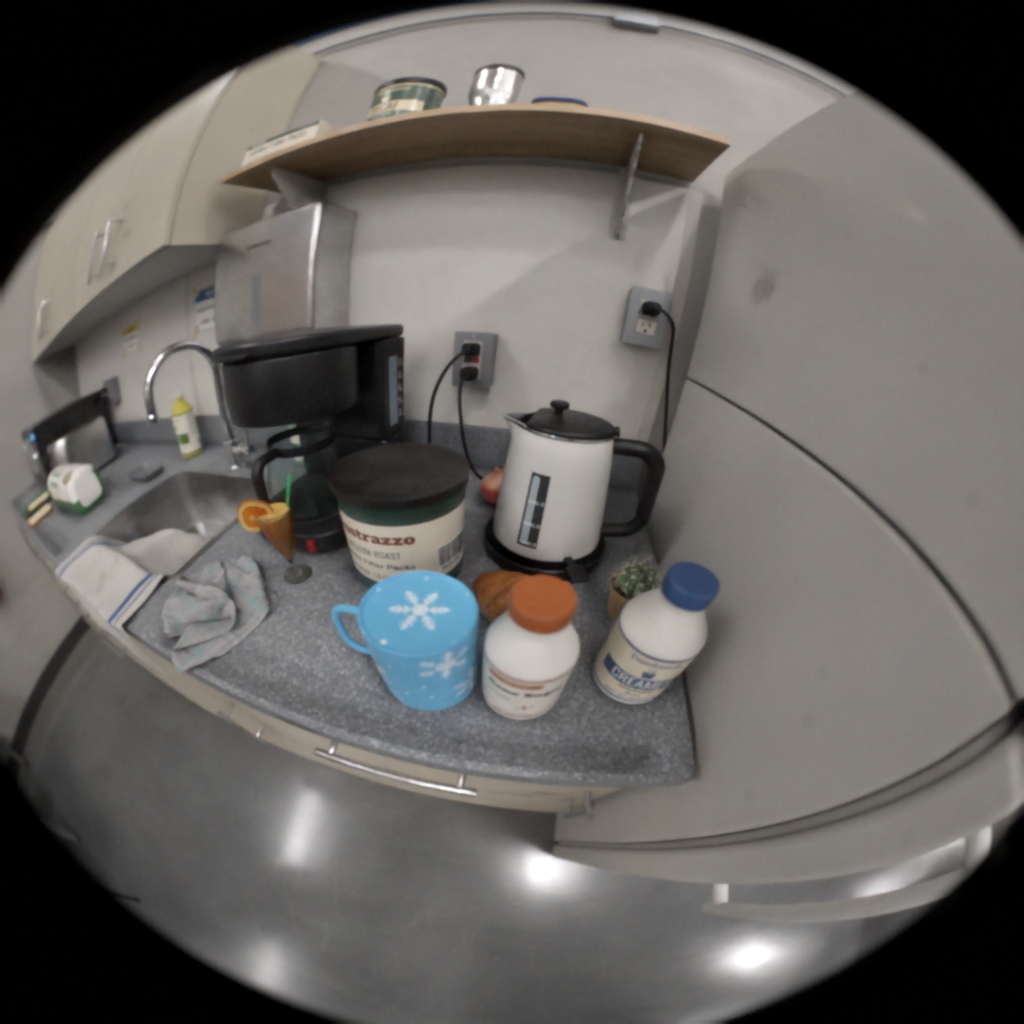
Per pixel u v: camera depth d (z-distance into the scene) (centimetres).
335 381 36.2
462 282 52.9
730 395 38.8
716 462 42.0
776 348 27.9
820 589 20.5
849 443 18.8
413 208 42.5
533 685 24.9
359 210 41.9
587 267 49.3
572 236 45.6
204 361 62.6
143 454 70.1
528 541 45.6
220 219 29.1
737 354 36.6
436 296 54.8
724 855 16.5
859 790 9.5
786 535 26.0
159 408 71.6
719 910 13.0
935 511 11.0
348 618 38.1
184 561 49.9
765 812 15.9
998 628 5.3
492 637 26.0
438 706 29.5
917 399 11.7
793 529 25.1
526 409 68.3
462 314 57.0
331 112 20.3
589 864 41.2
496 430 69.8
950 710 6.5
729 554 35.7
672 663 26.8
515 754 27.2
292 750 68.9
